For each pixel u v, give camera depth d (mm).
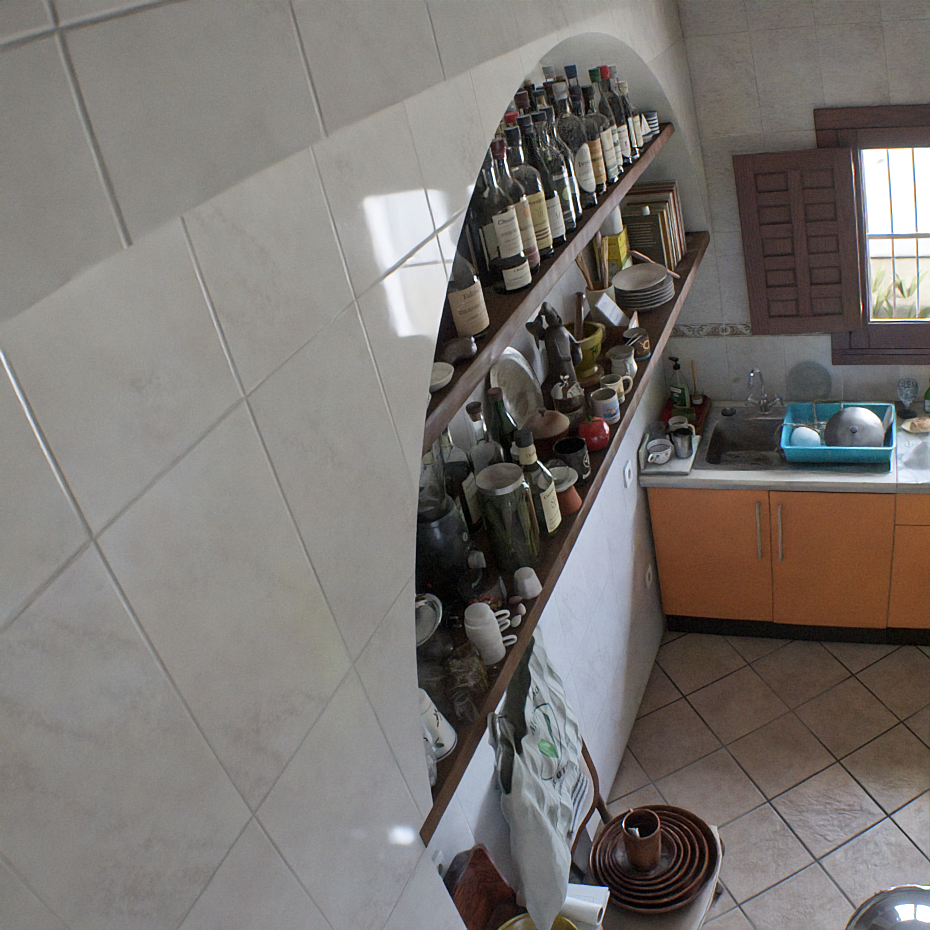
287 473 993
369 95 774
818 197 3093
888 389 3467
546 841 1604
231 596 904
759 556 3410
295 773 999
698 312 3639
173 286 820
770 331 3451
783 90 2998
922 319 3240
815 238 3185
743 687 3526
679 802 3111
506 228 1660
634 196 3055
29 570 667
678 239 3089
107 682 742
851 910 2510
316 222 1032
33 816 650
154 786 788
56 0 448
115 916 723
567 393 2150
